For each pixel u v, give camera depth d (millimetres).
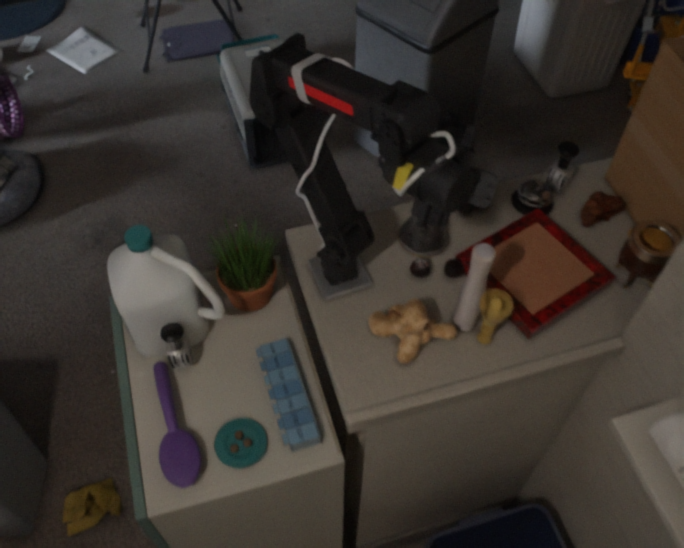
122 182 2656
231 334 1272
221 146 2781
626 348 1147
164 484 1097
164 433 1151
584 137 2819
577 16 2634
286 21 3335
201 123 2869
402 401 1080
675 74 1112
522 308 1152
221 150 2767
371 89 858
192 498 1083
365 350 1137
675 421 927
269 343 1229
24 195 2482
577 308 1188
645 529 1212
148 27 3076
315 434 1122
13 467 1715
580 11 2615
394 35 2233
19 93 2999
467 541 1564
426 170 839
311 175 1044
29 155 2606
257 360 1239
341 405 1090
